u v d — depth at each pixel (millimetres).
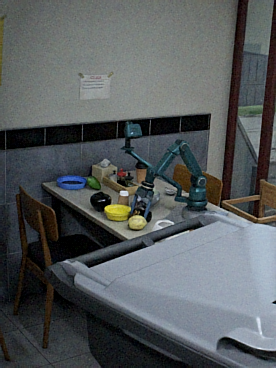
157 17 3987
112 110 3891
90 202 3259
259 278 1770
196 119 4387
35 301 3654
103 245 4032
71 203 3359
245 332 1508
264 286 1709
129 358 1757
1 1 3224
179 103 4261
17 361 3002
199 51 4291
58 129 3636
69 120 3686
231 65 4526
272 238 2145
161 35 4039
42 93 3522
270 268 1851
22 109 3450
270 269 1843
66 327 3419
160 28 4022
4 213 3478
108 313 1705
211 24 4315
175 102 4235
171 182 3337
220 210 3512
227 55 4479
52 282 1840
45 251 3123
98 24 3693
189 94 4307
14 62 3357
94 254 1983
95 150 3851
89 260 1957
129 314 1658
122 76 3893
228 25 4426
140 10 3884
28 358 3048
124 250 2086
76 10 3567
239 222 2383
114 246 2061
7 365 2949
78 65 3654
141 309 1663
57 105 3608
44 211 3098
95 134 3828
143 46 3958
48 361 3056
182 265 1879
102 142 3876
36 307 3585
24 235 3357
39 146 3564
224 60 4468
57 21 3495
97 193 3275
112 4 3731
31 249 3370
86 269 1829
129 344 1745
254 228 2266
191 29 4202
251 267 1861
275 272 1817
